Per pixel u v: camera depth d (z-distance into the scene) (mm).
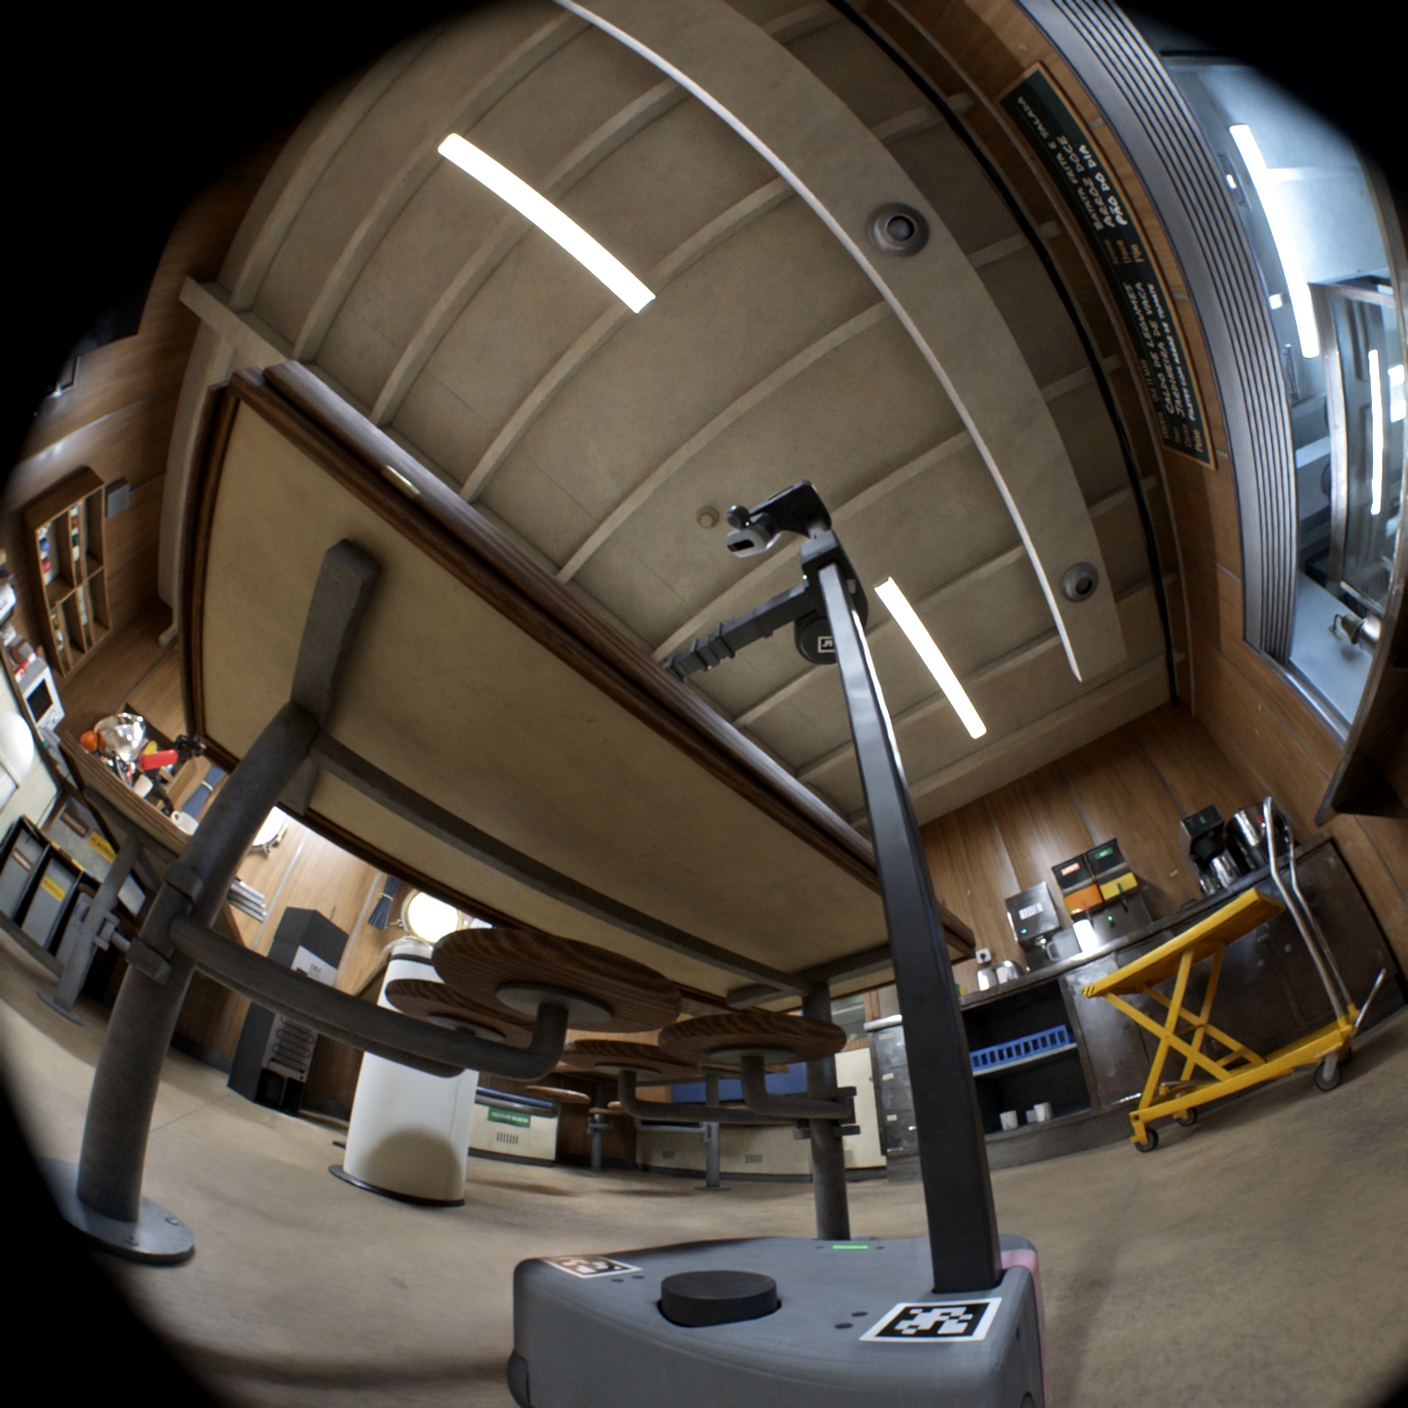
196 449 160
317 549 325
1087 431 1558
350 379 1031
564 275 1008
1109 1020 1722
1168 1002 1428
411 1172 683
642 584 2109
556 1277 194
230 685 411
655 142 635
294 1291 129
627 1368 134
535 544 1873
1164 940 1734
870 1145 2259
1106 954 1886
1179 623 2206
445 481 1491
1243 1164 496
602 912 775
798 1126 988
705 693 2620
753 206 843
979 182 776
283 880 1904
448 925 2811
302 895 1991
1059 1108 2041
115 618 892
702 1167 2715
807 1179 2302
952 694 2472
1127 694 2756
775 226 971
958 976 2874
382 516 318
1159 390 1106
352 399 1080
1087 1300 288
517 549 435
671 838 754
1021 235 872
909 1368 105
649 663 564
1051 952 2362
